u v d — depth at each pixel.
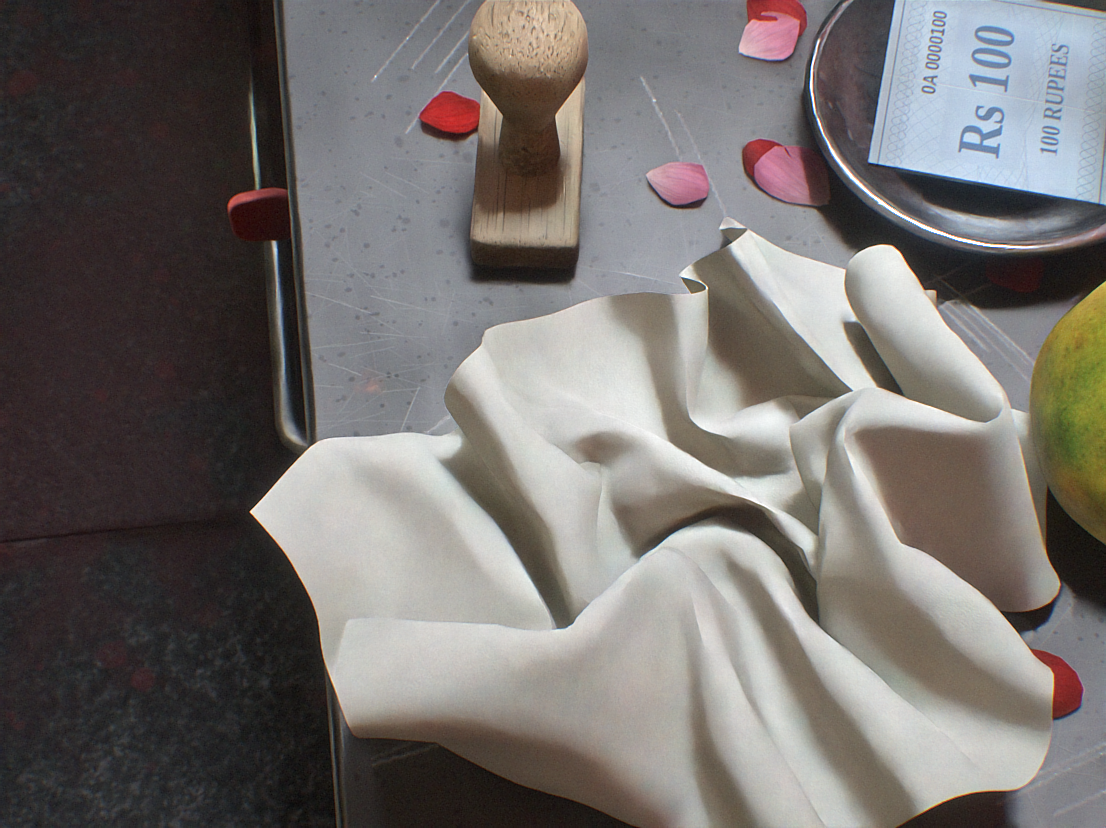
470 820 0.433
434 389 0.490
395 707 0.395
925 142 0.502
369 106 0.536
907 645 0.428
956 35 0.519
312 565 0.435
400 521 0.454
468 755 0.422
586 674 0.394
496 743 0.403
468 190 0.522
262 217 0.650
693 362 0.459
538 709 0.395
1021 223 0.514
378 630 0.407
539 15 0.455
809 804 0.404
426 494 0.450
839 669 0.417
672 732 0.421
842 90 0.527
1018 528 0.433
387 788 0.436
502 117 0.495
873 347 0.482
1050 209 0.517
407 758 0.440
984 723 0.420
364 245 0.512
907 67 0.514
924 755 0.404
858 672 0.417
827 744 0.430
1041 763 0.408
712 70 0.544
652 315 0.469
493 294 0.505
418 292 0.505
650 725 0.415
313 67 0.543
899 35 0.519
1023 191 0.495
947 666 0.422
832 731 0.427
